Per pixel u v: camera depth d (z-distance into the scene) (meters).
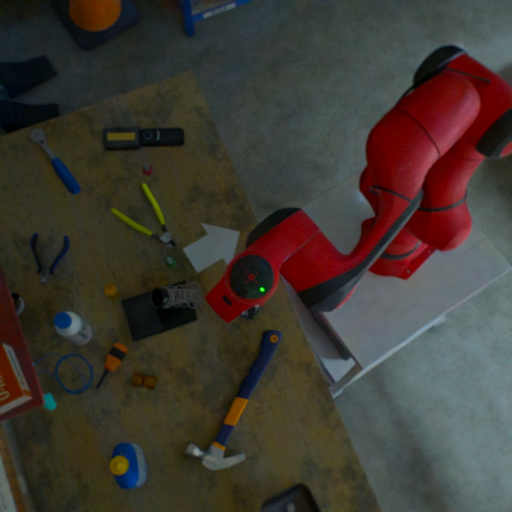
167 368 1.620
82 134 1.776
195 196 1.731
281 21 2.887
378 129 1.123
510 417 2.468
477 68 1.189
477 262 1.829
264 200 2.686
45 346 1.637
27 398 1.370
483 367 2.513
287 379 1.612
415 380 2.503
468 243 1.843
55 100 2.802
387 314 1.795
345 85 2.809
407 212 1.124
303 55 2.846
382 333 1.783
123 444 1.450
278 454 1.569
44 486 1.556
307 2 2.908
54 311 1.658
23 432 1.587
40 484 1.558
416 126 1.098
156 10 2.904
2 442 1.418
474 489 2.408
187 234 1.705
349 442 1.574
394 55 2.841
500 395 2.488
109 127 1.781
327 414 1.590
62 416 1.595
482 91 1.169
